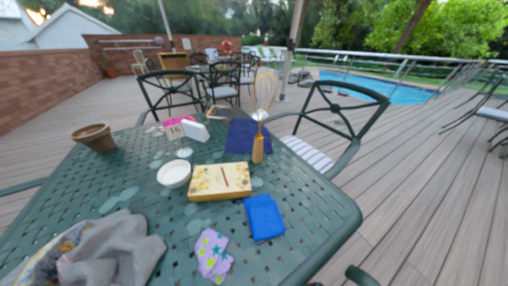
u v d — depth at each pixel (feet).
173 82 14.507
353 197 3.728
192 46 19.376
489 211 3.369
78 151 1.664
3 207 3.242
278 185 1.316
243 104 9.335
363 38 33.421
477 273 2.386
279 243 0.924
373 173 4.452
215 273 0.759
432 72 22.096
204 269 0.760
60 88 9.720
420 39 22.014
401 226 3.100
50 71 9.277
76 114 7.858
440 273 2.412
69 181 1.293
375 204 3.559
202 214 1.079
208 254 0.821
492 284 2.257
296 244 0.923
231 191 1.103
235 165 1.337
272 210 1.049
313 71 23.494
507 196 3.733
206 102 3.573
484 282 2.283
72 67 11.497
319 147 5.573
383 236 2.997
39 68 8.534
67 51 11.386
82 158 1.561
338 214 1.093
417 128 7.106
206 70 6.961
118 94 11.067
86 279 0.647
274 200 1.122
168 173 1.370
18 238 0.887
